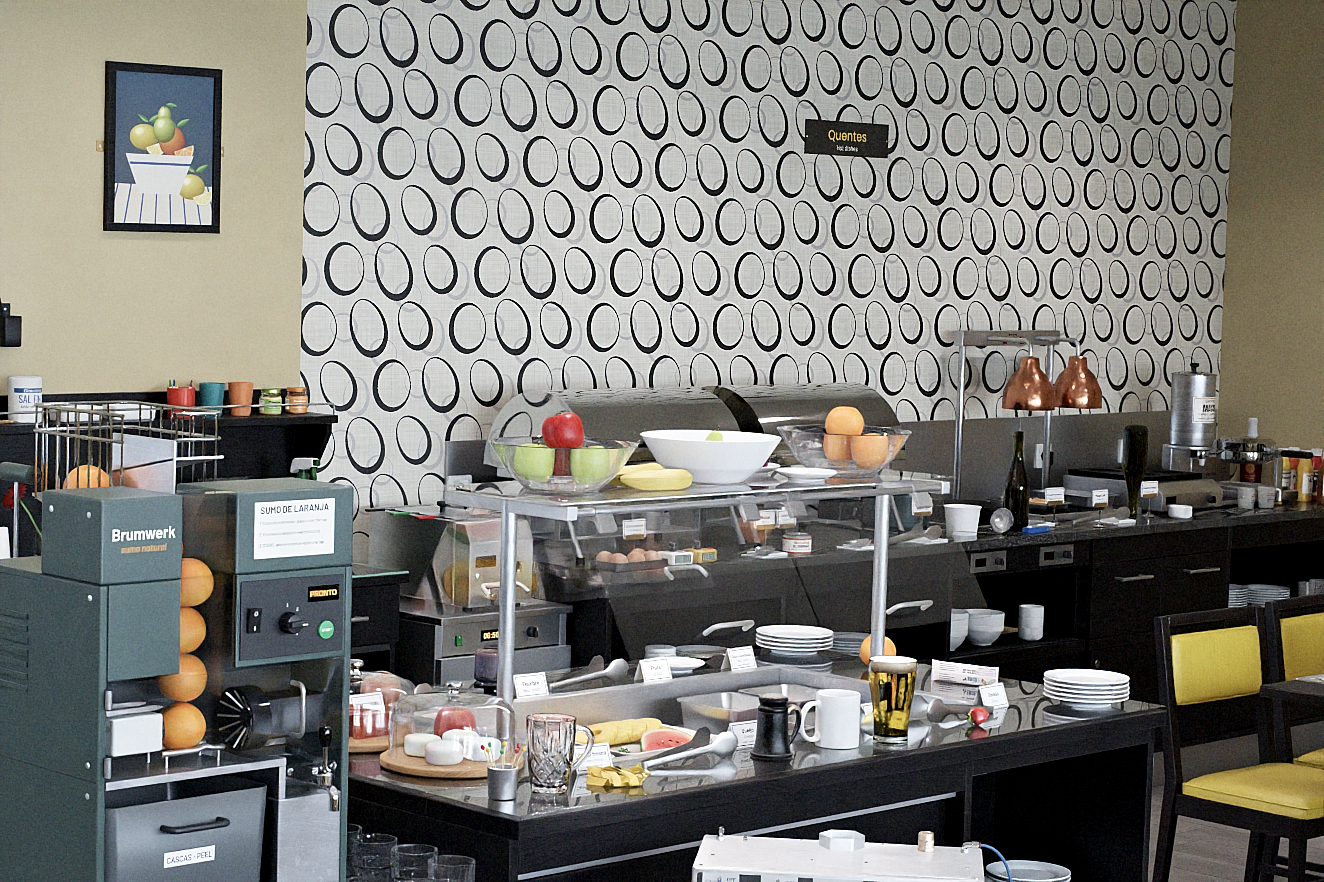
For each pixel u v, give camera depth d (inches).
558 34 314.00
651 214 326.53
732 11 333.36
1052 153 379.21
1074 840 221.68
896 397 360.24
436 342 304.96
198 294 282.34
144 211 276.43
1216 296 409.39
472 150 306.42
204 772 162.21
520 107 310.86
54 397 270.01
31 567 163.08
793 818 187.66
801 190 344.41
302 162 290.23
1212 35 403.47
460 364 307.64
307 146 290.52
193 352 282.47
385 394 300.50
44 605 160.36
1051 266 381.03
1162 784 366.23
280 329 289.93
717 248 334.76
